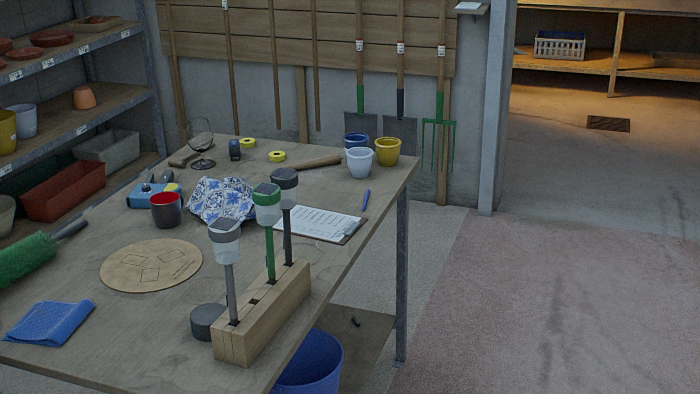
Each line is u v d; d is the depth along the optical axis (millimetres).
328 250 1814
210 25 3852
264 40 3777
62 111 3766
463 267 3294
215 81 4052
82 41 3561
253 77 3953
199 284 1684
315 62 3605
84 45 3505
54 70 3996
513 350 2739
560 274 3219
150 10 3995
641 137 4712
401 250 2465
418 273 3257
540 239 3512
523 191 4008
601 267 3264
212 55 3931
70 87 4139
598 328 2849
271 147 2461
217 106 4123
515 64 5627
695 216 3689
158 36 4053
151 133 4384
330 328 2571
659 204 3823
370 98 3760
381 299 3075
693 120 4985
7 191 3694
